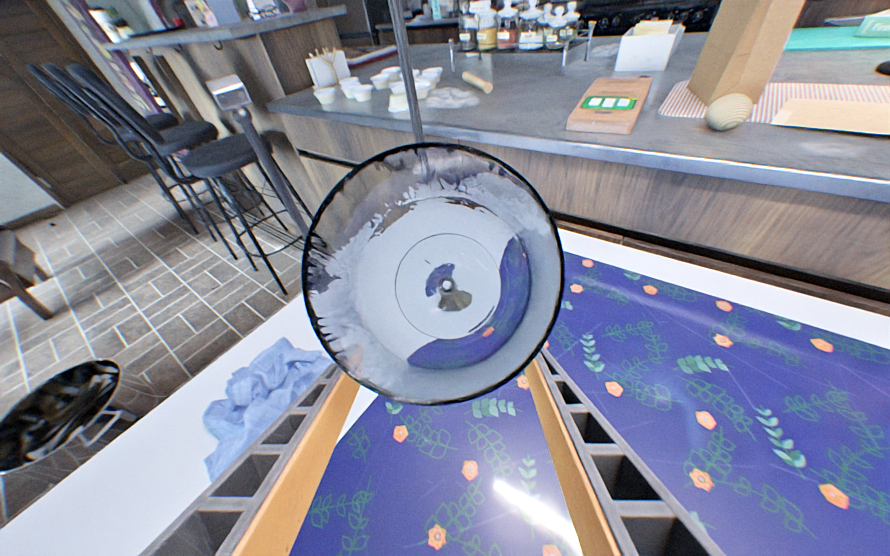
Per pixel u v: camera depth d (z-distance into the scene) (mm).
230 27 1144
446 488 403
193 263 2146
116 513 433
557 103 831
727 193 564
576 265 659
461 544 362
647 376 473
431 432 455
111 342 1698
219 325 1684
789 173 485
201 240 2355
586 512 59
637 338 520
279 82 1315
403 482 415
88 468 484
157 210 2842
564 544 351
